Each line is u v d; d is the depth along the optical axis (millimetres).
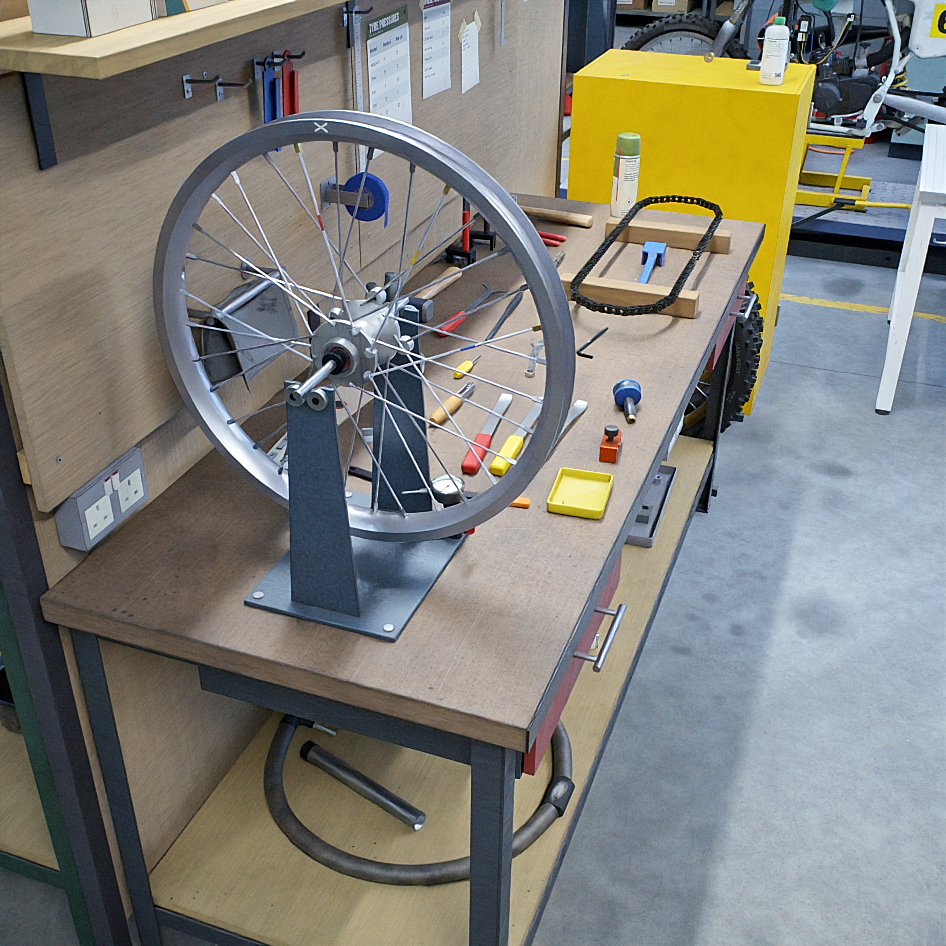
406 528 1493
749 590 2935
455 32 2434
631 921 2064
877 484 3399
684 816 2279
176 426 1768
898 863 2184
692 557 3060
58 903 2084
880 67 6801
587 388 2044
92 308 1459
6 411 1395
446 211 2694
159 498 1709
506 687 1354
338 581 1434
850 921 2069
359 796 2027
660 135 3424
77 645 1565
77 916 1939
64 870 1878
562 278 2390
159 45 1182
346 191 1983
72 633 1556
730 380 3236
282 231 1888
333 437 1322
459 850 1926
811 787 2350
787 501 3311
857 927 2058
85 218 1413
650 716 2527
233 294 1726
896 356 3670
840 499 3324
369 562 1558
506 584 1531
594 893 2116
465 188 1222
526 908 1826
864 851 2208
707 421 3153
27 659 1572
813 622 2823
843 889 2130
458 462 1811
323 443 1332
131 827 1742
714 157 3399
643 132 3438
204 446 1858
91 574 1541
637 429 1913
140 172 1499
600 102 3439
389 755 2115
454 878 1855
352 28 1975
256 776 2066
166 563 1565
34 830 1953
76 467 1490
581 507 1667
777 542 3127
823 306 4598
